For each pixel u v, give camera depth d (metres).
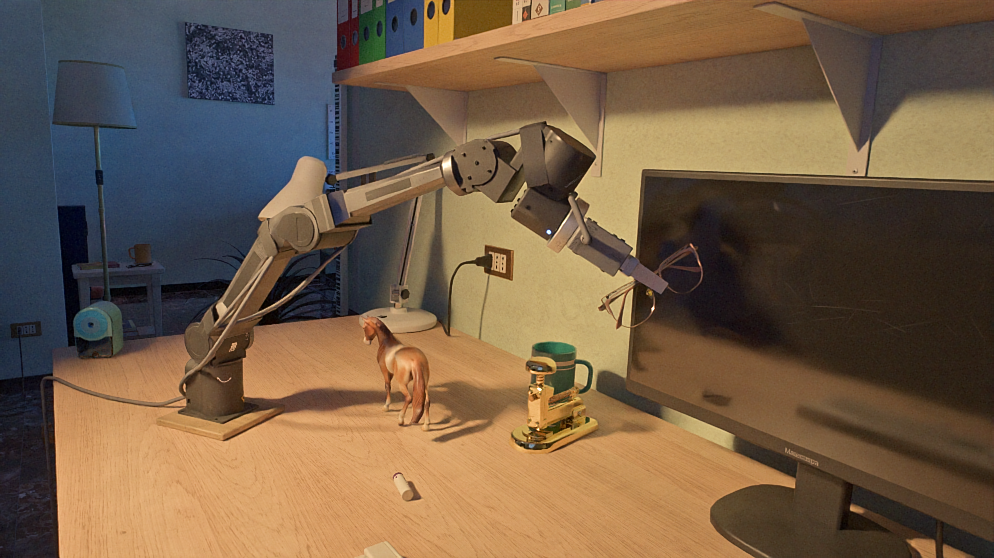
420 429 1.008
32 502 2.106
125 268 3.298
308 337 1.503
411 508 0.776
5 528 1.956
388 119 1.953
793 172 0.905
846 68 0.777
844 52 0.769
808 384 0.698
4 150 2.891
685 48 0.925
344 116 2.121
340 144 2.129
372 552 0.653
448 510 0.775
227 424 0.973
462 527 0.740
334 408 1.080
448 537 0.719
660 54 0.979
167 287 5.348
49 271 3.060
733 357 0.774
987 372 0.562
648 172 0.864
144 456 0.884
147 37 4.995
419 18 1.154
